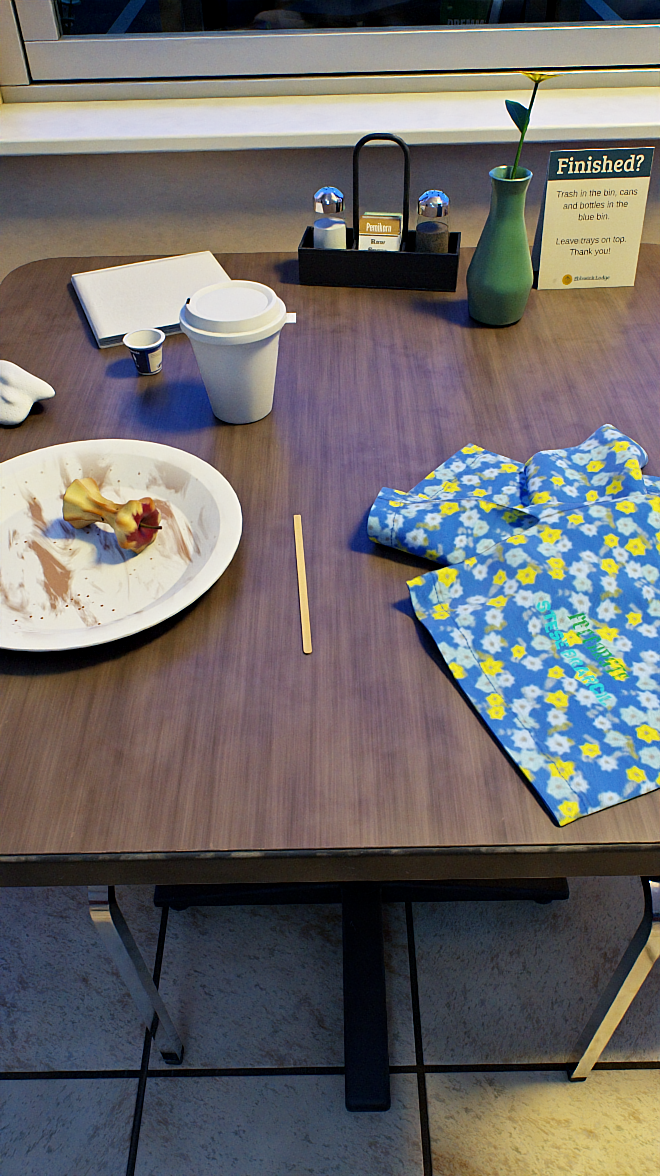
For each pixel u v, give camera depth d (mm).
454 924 1228
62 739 529
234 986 1173
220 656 574
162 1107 1071
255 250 1077
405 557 639
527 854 474
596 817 483
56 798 499
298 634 587
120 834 482
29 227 1056
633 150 872
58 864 477
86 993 1171
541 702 537
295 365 838
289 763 513
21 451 745
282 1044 1120
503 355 843
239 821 486
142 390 811
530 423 759
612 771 499
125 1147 1042
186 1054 1114
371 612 600
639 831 477
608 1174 1012
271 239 1068
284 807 492
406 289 945
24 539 659
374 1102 1034
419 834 478
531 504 659
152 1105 1073
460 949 1203
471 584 604
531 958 1192
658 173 1021
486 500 679
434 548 620
